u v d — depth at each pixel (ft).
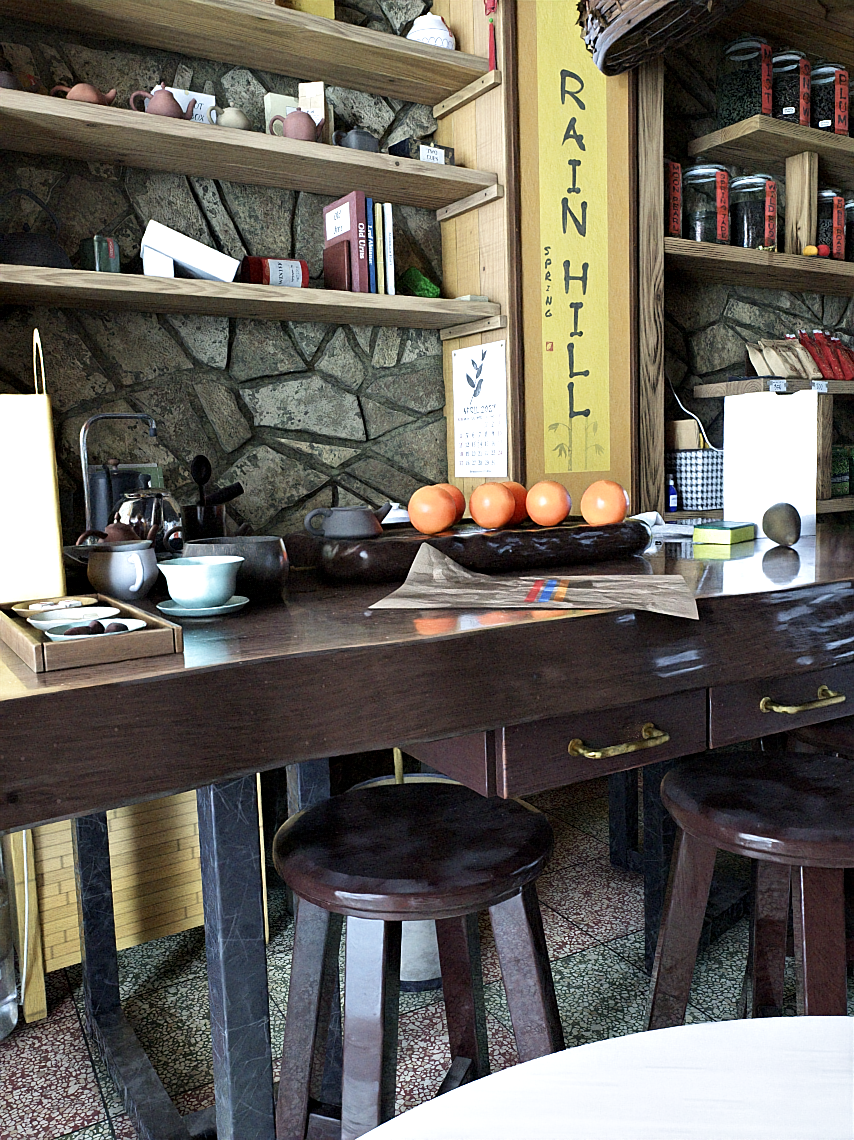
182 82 7.147
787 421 5.547
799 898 3.210
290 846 3.174
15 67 6.533
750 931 4.178
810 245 9.955
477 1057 3.860
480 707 2.779
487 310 7.780
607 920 6.086
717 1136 0.646
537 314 7.912
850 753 4.267
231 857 2.945
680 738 3.407
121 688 2.365
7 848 5.410
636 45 7.129
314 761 4.138
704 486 9.201
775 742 6.738
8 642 2.900
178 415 7.350
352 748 2.603
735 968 5.478
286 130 6.879
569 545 4.520
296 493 7.919
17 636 2.726
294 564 4.701
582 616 3.122
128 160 6.779
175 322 7.241
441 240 8.504
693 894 3.623
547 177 7.856
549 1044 3.155
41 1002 5.198
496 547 4.290
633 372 8.508
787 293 11.165
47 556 3.461
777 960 4.098
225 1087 3.028
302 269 7.036
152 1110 4.175
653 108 8.457
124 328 7.059
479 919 6.154
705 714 3.459
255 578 3.633
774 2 9.396
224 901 2.944
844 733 4.264
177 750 2.360
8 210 6.590
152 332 7.179
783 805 3.413
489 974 5.497
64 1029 5.107
